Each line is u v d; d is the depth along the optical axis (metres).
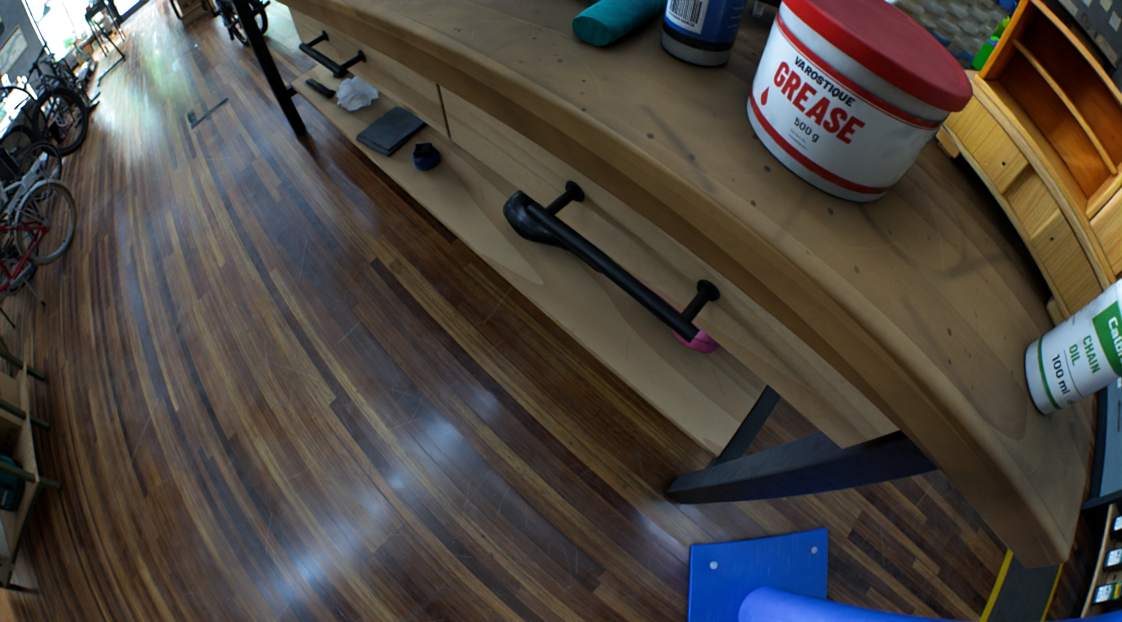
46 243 1.208
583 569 0.806
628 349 0.799
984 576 0.670
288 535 0.792
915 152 0.133
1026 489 0.098
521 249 0.896
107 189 1.362
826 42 0.118
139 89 1.880
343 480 0.871
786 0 0.124
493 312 1.083
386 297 1.096
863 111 0.124
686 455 0.926
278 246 1.170
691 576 0.786
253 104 1.551
